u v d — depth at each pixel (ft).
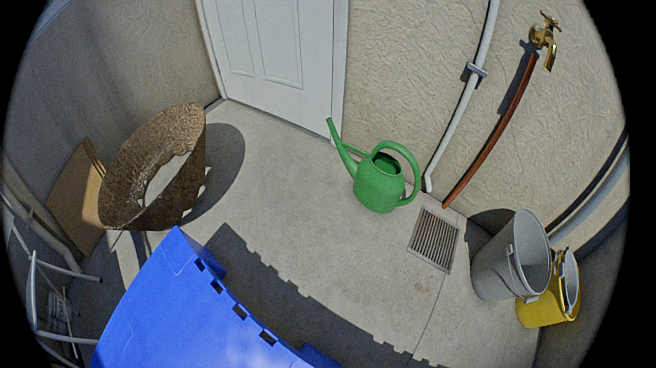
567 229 0.569
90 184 1.580
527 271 0.972
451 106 1.378
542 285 0.611
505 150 1.163
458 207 2.006
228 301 1.044
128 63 1.723
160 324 0.843
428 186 2.037
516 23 0.448
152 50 2.037
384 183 1.783
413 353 1.178
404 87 1.594
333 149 2.754
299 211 2.178
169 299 0.985
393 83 1.642
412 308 1.462
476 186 1.646
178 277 1.103
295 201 2.258
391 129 2.030
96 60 1.064
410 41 1.241
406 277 1.663
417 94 1.550
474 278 1.437
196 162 1.902
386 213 2.119
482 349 0.949
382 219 2.077
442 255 1.741
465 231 1.875
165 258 1.182
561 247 0.759
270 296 1.620
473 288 1.427
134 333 0.712
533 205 1.089
